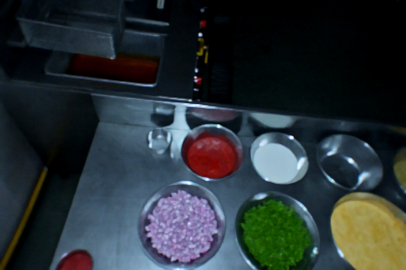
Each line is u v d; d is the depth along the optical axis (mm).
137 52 1465
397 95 2626
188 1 1556
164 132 1074
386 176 1119
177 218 886
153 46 1432
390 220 959
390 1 3467
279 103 2410
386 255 896
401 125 1071
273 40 2847
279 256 899
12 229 1512
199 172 1008
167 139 1086
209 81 2451
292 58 2736
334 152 1136
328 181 1036
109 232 887
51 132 1400
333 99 2508
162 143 1075
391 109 2523
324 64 2742
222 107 1017
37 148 1516
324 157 1126
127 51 1462
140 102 1002
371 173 1064
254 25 2940
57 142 1467
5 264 1443
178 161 1043
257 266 836
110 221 905
